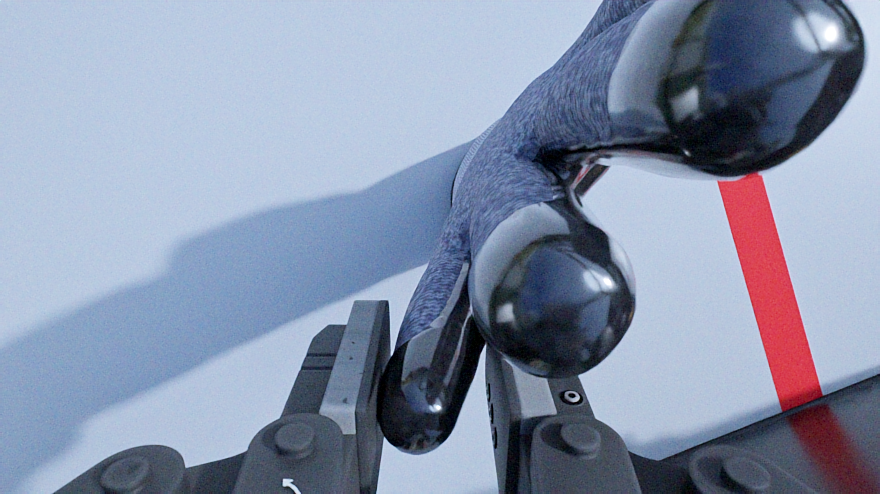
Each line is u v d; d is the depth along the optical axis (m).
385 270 0.289
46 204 0.291
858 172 0.280
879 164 0.280
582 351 0.052
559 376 0.054
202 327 0.294
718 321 0.287
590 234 0.054
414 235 0.288
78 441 0.300
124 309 0.294
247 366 0.295
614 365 0.290
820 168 0.281
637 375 0.290
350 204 0.288
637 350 0.289
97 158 0.289
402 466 0.296
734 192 0.282
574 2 0.278
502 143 0.138
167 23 0.284
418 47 0.281
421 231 0.288
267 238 0.290
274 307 0.292
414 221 0.287
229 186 0.288
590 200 0.284
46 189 0.291
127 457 0.064
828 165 0.280
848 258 0.283
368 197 0.287
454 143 0.284
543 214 0.058
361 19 0.281
